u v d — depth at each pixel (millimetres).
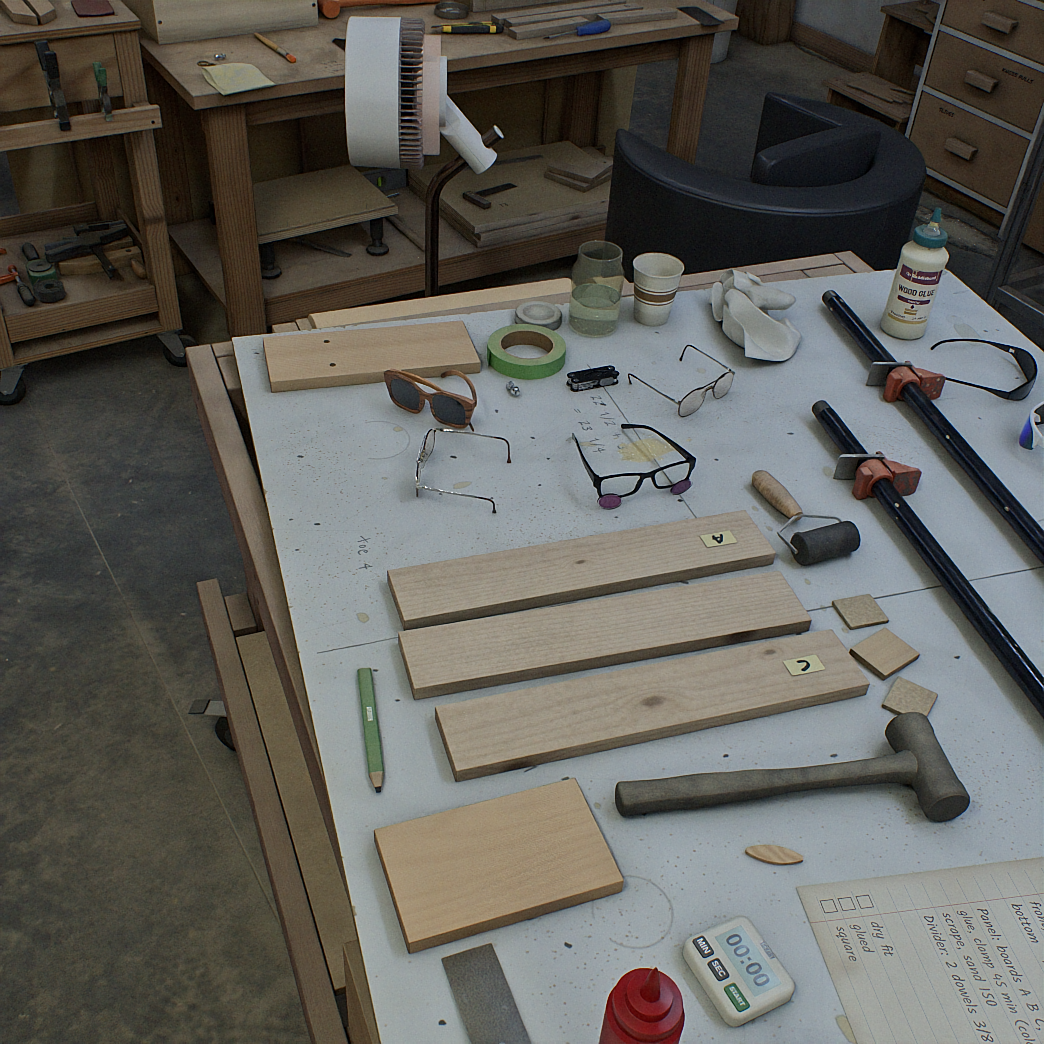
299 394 1642
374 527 1433
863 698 1261
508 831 1085
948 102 3865
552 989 989
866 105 4115
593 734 1178
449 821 1089
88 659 2230
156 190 2685
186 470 2686
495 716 1189
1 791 1992
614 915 1045
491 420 1619
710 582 1361
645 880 1075
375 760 1153
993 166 3787
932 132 3952
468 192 3353
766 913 1055
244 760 1766
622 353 1772
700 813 1135
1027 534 1448
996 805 1161
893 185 2500
